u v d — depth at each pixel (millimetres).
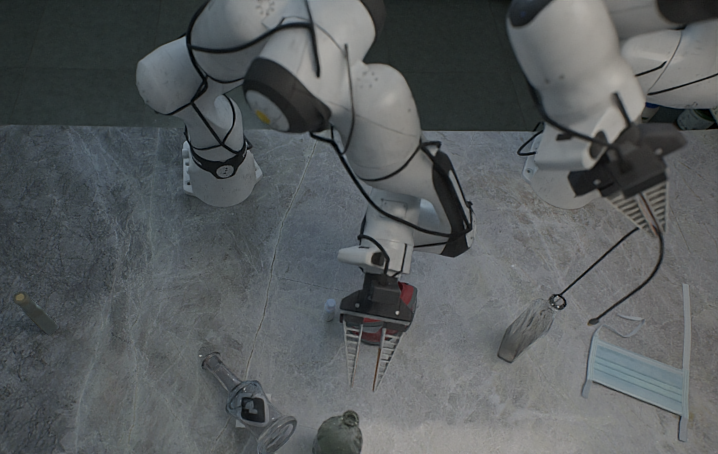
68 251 1138
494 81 2427
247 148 1141
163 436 959
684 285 1135
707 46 892
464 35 2574
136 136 1297
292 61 628
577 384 1026
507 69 2467
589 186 667
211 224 1181
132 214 1188
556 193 1206
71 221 1174
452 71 2452
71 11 2581
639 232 1199
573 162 588
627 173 586
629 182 580
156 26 2548
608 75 566
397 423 981
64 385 999
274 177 1249
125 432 961
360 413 988
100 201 1202
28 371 1010
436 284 1123
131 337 1048
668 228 1206
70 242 1149
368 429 974
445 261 1150
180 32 2532
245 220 1188
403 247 858
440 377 1025
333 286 1114
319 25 632
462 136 1325
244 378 1013
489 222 1202
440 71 2450
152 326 1060
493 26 2611
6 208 1186
